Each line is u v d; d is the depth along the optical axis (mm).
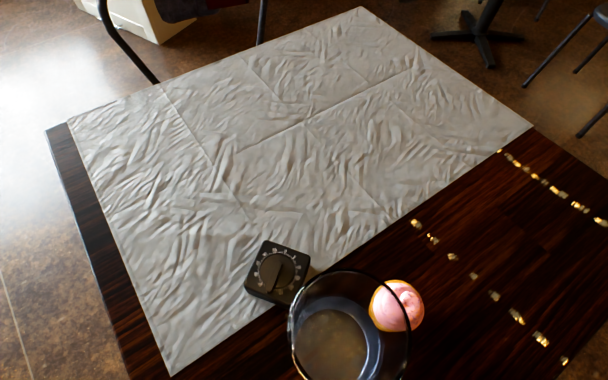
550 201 500
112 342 1068
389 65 675
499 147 557
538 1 2290
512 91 1769
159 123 577
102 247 449
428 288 425
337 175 520
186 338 388
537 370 375
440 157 544
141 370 370
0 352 1048
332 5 2223
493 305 414
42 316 1109
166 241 455
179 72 1816
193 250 448
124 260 439
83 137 556
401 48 707
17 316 1108
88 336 1077
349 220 477
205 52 1919
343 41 718
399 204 493
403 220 479
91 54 1893
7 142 1524
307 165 531
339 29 744
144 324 396
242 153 542
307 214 481
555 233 471
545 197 504
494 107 611
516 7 2242
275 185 508
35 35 1987
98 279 425
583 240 465
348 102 613
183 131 567
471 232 470
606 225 479
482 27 1921
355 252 451
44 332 1082
